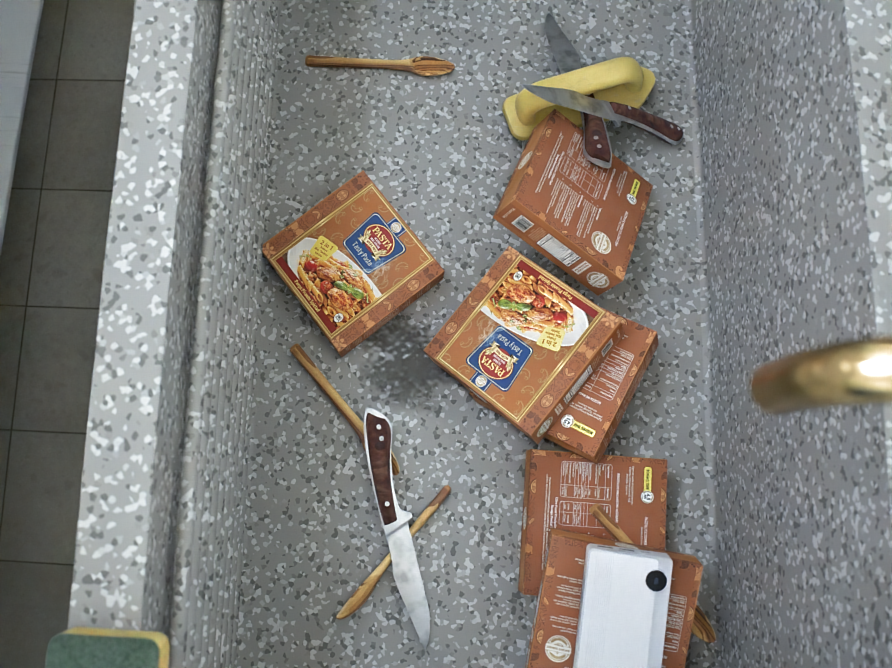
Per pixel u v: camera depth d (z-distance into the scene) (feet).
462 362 2.650
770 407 1.063
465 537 2.744
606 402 2.589
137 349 1.855
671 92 3.075
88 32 5.051
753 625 2.415
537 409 2.524
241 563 2.540
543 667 2.457
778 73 2.397
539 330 2.612
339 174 3.012
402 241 2.832
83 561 1.759
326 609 2.698
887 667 1.746
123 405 1.829
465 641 2.675
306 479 2.787
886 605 1.766
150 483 1.794
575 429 2.588
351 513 2.763
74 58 5.014
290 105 3.070
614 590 2.379
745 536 2.507
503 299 2.686
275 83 3.085
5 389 4.592
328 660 2.664
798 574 2.166
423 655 2.666
